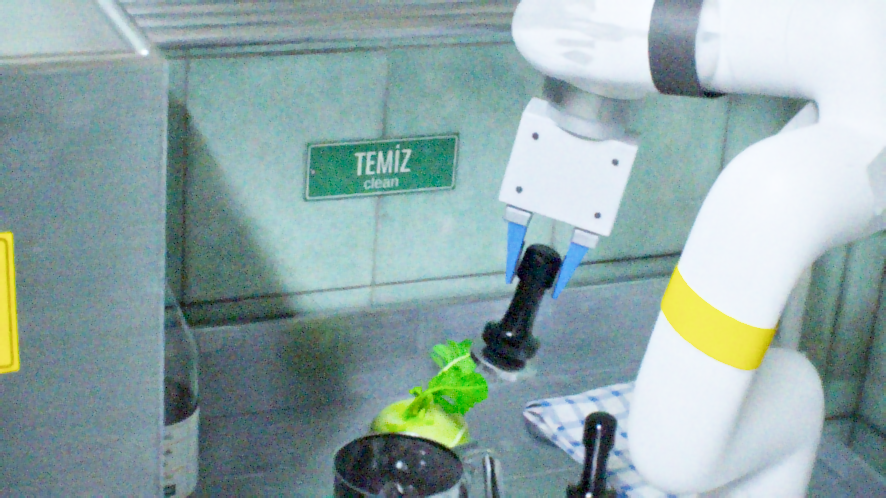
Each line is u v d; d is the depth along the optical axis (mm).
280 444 1584
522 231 1295
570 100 1225
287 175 1576
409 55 1583
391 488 1360
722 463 1088
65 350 759
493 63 1623
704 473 1086
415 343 1687
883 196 1032
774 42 1074
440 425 1519
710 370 1042
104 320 762
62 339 756
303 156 1575
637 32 1106
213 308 1594
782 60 1073
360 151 1595
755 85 1109
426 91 1604
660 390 1074
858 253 1914
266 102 1540
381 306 1664
